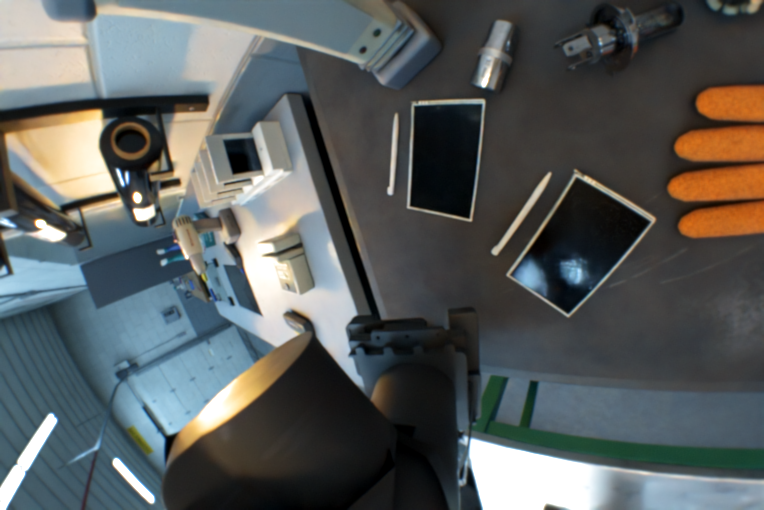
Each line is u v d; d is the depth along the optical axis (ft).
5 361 4.672
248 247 2.643
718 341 0.317
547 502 0.791
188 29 0.663
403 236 0.885
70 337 10.330
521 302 0.671
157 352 14.512
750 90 0.176
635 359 0.473
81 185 1.272
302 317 2.291
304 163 1.517
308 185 1.561
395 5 0.502
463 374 0.460
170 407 14.127
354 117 0.845
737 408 1.515
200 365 16.534
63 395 7.440
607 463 0.584
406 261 0.913
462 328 0.489
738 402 1.511
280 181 1.766
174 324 15.822
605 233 0.469
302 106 1.512
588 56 0.329
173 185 2.098
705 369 0.342
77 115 0.673
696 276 0.343
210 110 1.288
